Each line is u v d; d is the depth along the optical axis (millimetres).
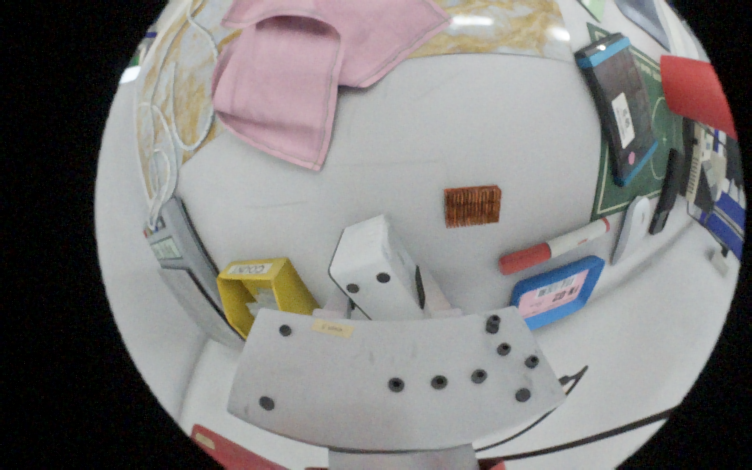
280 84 94
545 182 148
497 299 205
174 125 89
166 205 100
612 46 76
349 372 56
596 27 81
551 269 193
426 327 80
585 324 208
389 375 57
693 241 174
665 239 218
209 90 90
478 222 149
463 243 168
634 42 76
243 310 165
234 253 165
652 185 153
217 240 157
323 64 94
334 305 105
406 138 130
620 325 172
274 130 117
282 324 68
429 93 118
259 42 75
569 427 85
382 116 123
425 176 142
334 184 141
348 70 101
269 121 105
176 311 161
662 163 139
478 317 86
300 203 145
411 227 159
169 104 77
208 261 159
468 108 123
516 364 61
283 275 152
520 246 174
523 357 63
